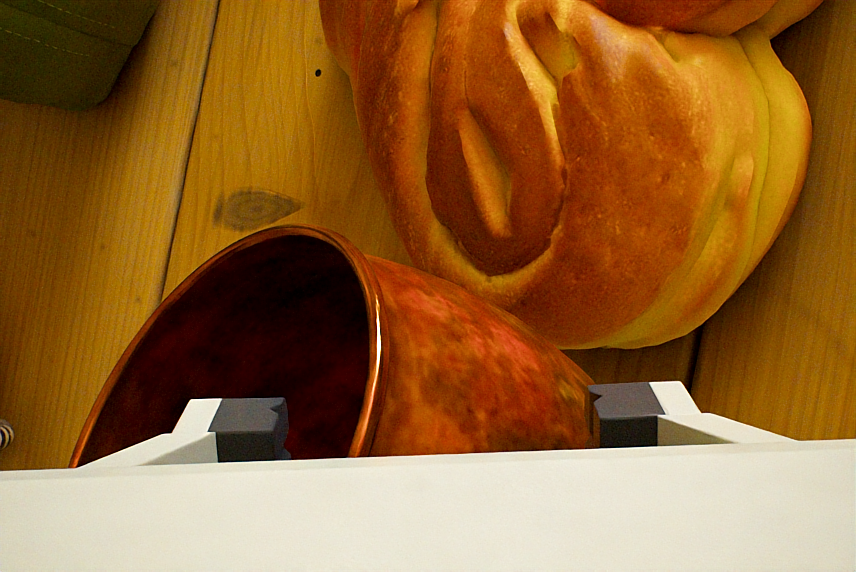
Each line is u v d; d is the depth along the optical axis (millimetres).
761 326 288
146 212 393
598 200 261
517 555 115
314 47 365
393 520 123
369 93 300
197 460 170
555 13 270
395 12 295
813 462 132
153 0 388
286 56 370
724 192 264
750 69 270
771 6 269
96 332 399
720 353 293
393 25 295
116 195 401
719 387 292
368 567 114
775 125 272
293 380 253
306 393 256
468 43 280
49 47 356
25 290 418
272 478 133
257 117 374
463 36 282
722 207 265
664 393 181
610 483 129
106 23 371
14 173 427
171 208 389
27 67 356
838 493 125
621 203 260
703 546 115
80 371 401
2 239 427
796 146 272
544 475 132
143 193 395
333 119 359
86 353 401
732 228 264
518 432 186
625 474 131
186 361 234
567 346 278
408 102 294
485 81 275
